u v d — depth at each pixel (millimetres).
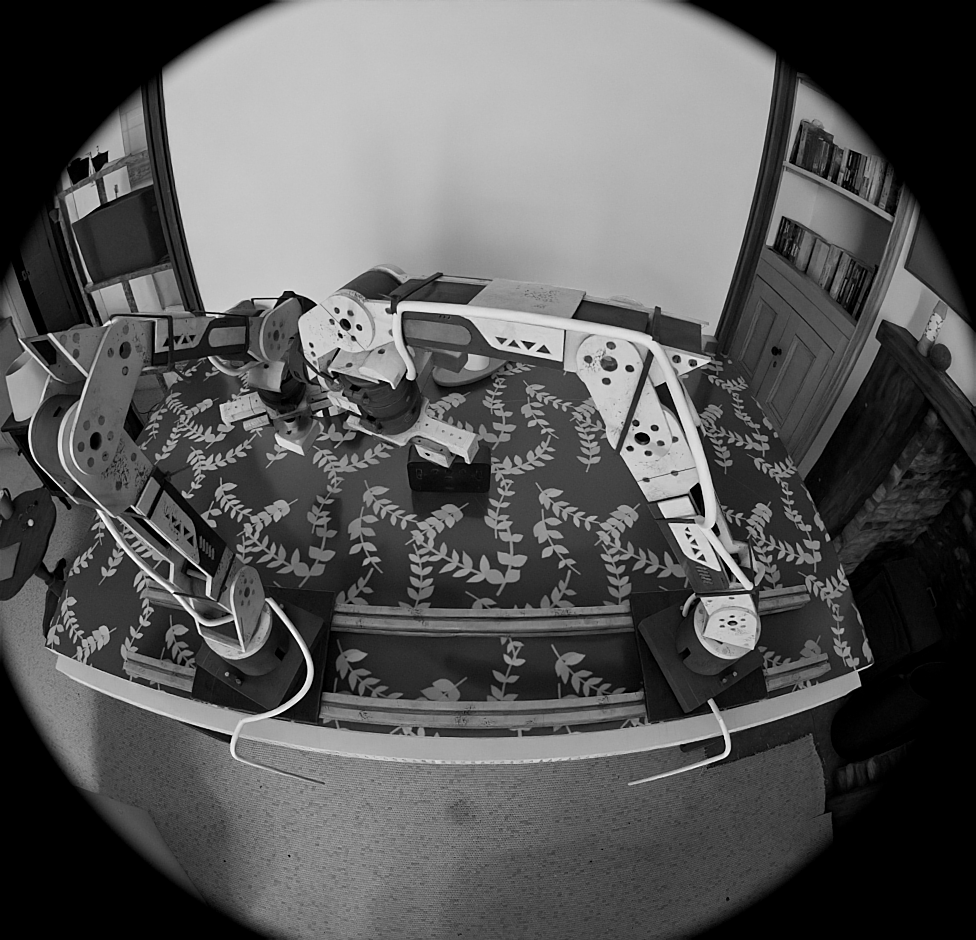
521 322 279
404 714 483
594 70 625
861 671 1057
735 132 681
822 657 506
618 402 304
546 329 286
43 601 1247
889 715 794
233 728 470
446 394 929
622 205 862
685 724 496
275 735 473
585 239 932
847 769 867
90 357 200
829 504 1184
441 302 326
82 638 506
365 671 546
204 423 863
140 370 248
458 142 765
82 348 191
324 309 347
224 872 753
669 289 1015
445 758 475
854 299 1141
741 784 986
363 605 580
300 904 733
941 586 1026
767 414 1735
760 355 1752
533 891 821
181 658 523
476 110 709
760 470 811
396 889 814
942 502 1030
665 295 1028
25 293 1665
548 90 670
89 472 211
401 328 329
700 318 1069
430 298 332
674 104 660
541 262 981
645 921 712
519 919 756
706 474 237
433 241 941
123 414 238
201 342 312
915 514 1085
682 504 341
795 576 642
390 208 875
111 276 1201
